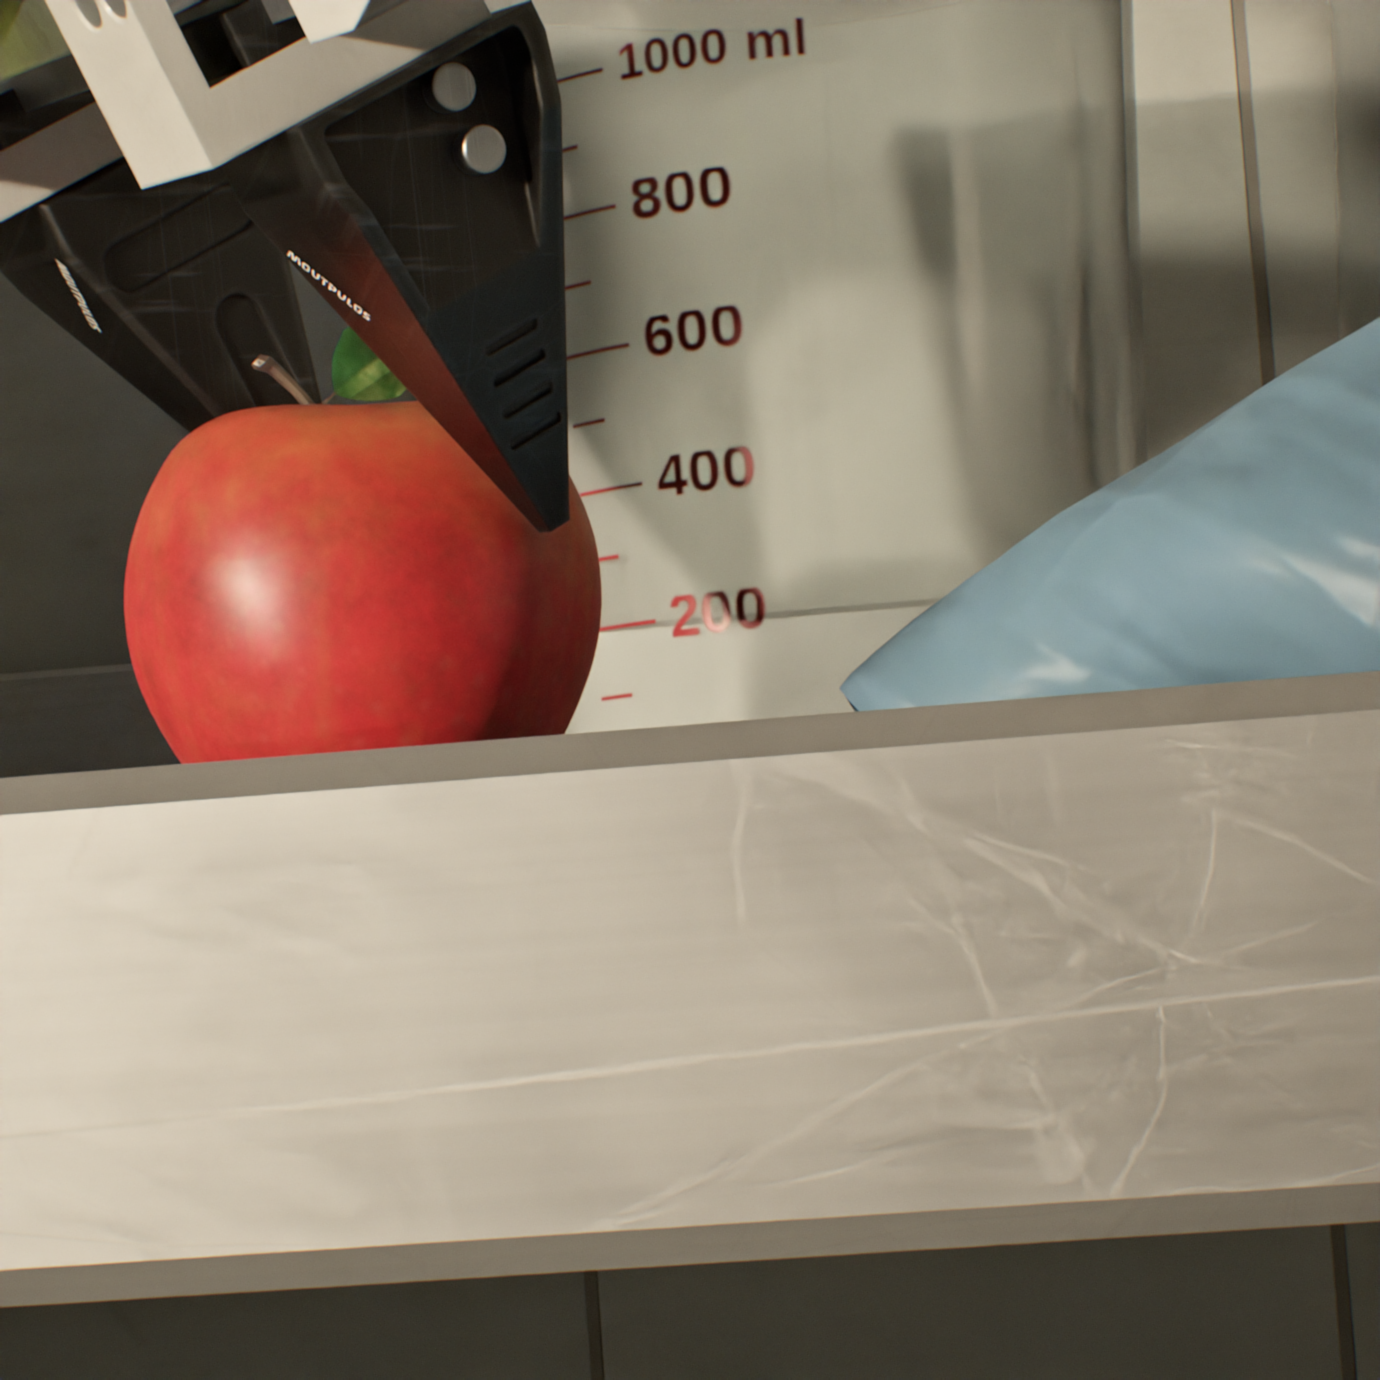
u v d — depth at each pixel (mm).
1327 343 786
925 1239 289
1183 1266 777
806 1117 289
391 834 294
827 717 293
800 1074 289
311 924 294
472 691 480
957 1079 288
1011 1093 287
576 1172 291
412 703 478
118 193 523
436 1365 793
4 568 814
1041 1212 287
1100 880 287
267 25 443
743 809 291
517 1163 291
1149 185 792
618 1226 290
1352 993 285
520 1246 291
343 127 451
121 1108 295
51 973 296
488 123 460
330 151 443
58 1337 803
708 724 294
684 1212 289
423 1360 794
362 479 479
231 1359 798
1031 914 288
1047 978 287
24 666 813
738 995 290
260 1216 293
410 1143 292
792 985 290
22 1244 295
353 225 446
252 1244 293
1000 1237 289
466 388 464
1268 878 286
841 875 290
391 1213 292
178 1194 294
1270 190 789
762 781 291
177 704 488
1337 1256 774
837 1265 785
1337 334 785
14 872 297
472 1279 794
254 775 297
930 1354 782
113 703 789
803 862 290
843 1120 288
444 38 453
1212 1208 286
